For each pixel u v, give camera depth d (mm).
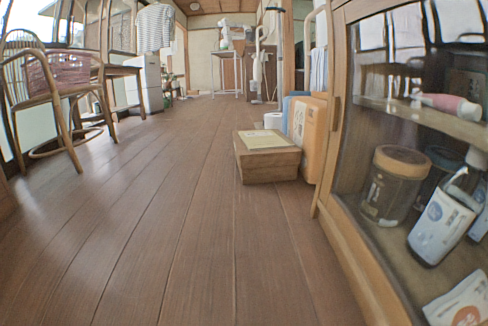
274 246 350
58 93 513
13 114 463
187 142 992
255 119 1497
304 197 509
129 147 948
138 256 308
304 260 309
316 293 236
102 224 383
